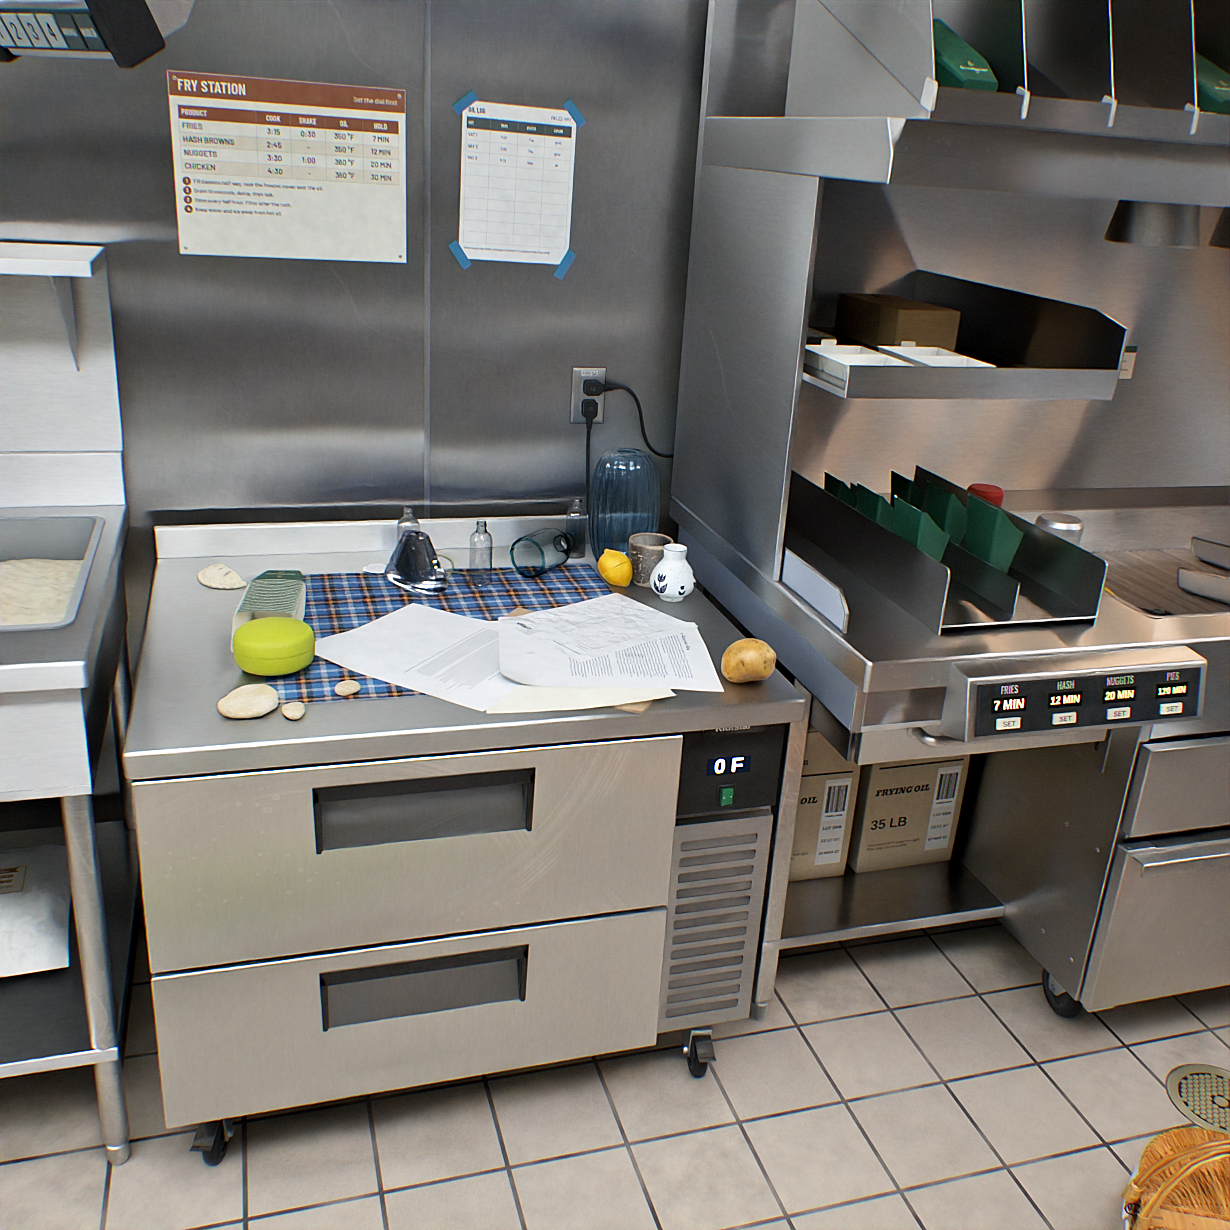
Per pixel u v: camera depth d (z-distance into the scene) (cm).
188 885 166.6
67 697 162.9
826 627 189.7
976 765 252.6
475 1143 203.0
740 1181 199.3
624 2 222.4
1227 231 218.3
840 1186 199.8
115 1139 190.9
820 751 237.8
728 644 206.3
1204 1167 186.5
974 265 255.5
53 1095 206.4
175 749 159.2
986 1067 228.8
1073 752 222.1
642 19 224.4
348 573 225.9
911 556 196.0
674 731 182.1
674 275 244.2
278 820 167.2
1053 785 228.2
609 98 227.8
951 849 258.8
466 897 181.5
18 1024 188.1
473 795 178.4
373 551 238.9
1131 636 195.0
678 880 200.2
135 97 204.0
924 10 159.3
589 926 190.6
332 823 171.9
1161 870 209.4
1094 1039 238.3
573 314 240.8
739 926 208.6
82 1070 212.2
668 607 221.0
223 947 171.8
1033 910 236.3
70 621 170.2
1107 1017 244.9
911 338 222.1
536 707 178.0
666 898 193.3
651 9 224.3
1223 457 295.5
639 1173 199.5
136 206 210.0
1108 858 214.4
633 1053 225.8
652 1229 189.3
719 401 227.2
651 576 223.3
